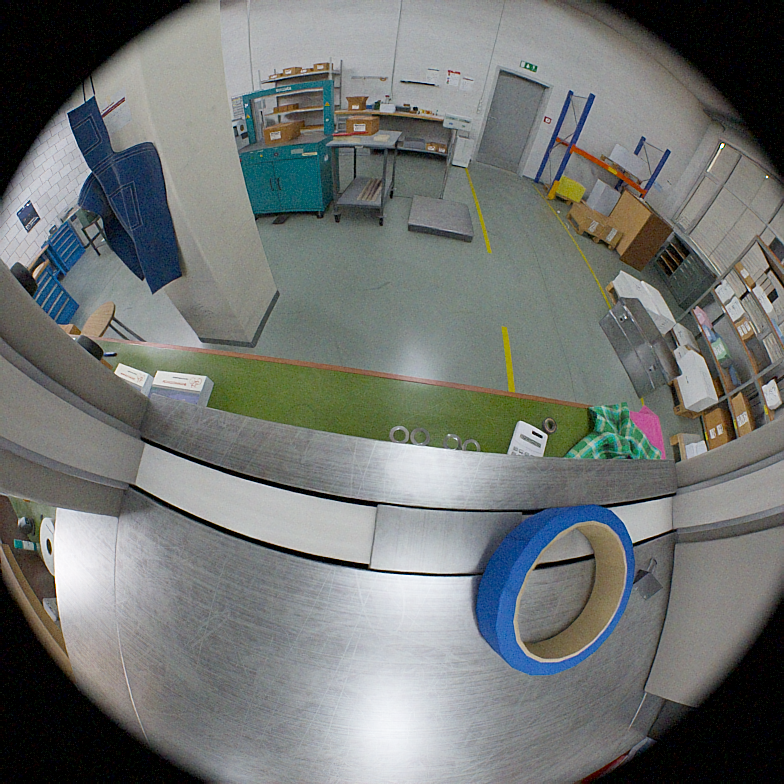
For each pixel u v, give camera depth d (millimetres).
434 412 436
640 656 63
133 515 93
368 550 112
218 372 430
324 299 1630
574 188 3040
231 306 1104
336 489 121
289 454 126
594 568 106
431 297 1717
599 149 2494
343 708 63
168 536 94
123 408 103
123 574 72
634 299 1604
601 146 2418
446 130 3111
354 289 1690
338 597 97
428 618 95
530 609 97
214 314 1149
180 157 441
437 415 434
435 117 2508
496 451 415
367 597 99
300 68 1825
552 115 2285
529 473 133
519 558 90
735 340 1682
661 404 1567
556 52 1087
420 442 412
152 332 1414
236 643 74
